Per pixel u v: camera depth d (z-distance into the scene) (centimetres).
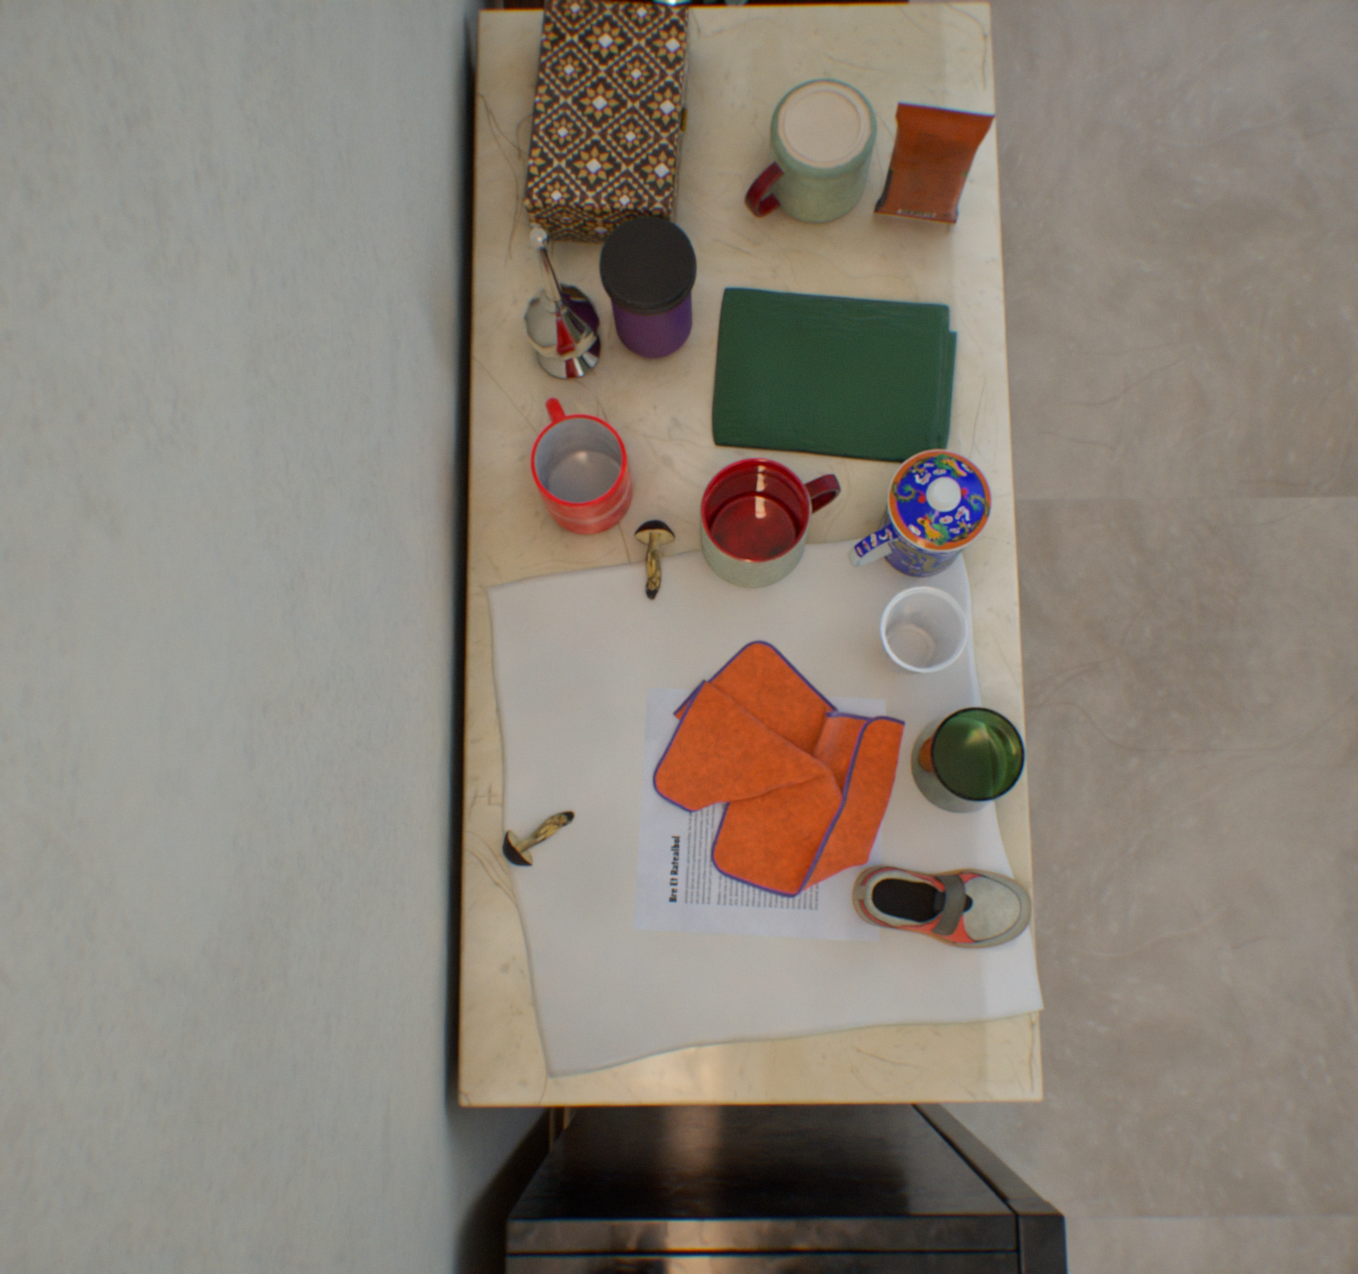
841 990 120.9
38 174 49.1
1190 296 225.8
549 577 127.2
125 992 55.6
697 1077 120.0
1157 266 226.7
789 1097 119.6
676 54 128.0
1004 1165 145.6
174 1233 60.3
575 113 127.2
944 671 125.4
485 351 131.0
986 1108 205.6
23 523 47.8
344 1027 88.4
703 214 132.9
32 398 48.5
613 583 127.1
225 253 68.2
